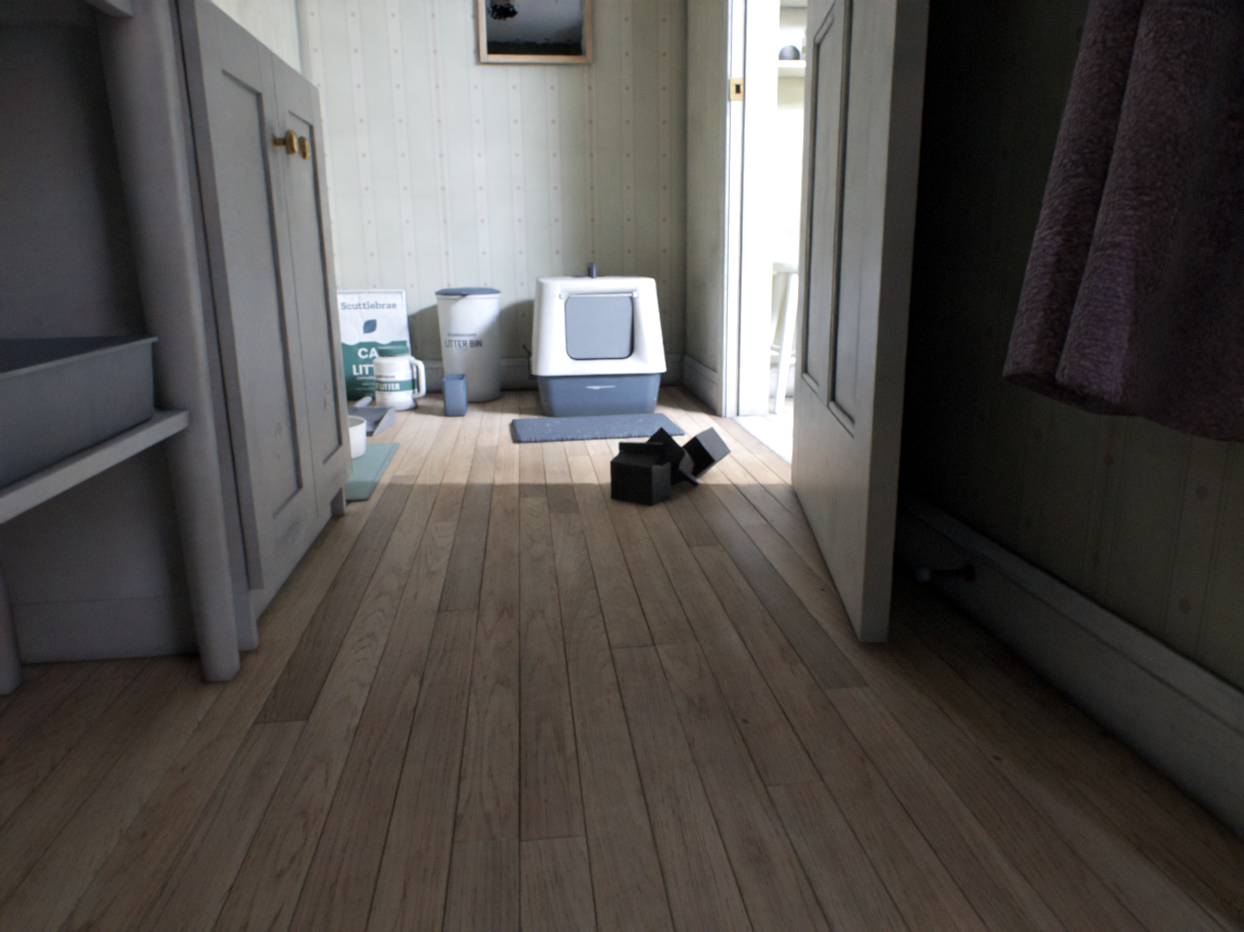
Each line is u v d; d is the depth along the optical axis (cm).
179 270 92.9
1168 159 66.3
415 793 82.5
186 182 94.6
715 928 65.6
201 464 98.3
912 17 92.6
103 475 105.6
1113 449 91.0
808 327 167.6
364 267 308.4
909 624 118.2
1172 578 83.3
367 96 295.5
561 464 210.0
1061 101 97.3
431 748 90.0
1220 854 72.9
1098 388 70.2
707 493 183.4
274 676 105.8
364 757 88.5
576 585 133.6
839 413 127.8
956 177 121.2
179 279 93.1
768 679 103.6
